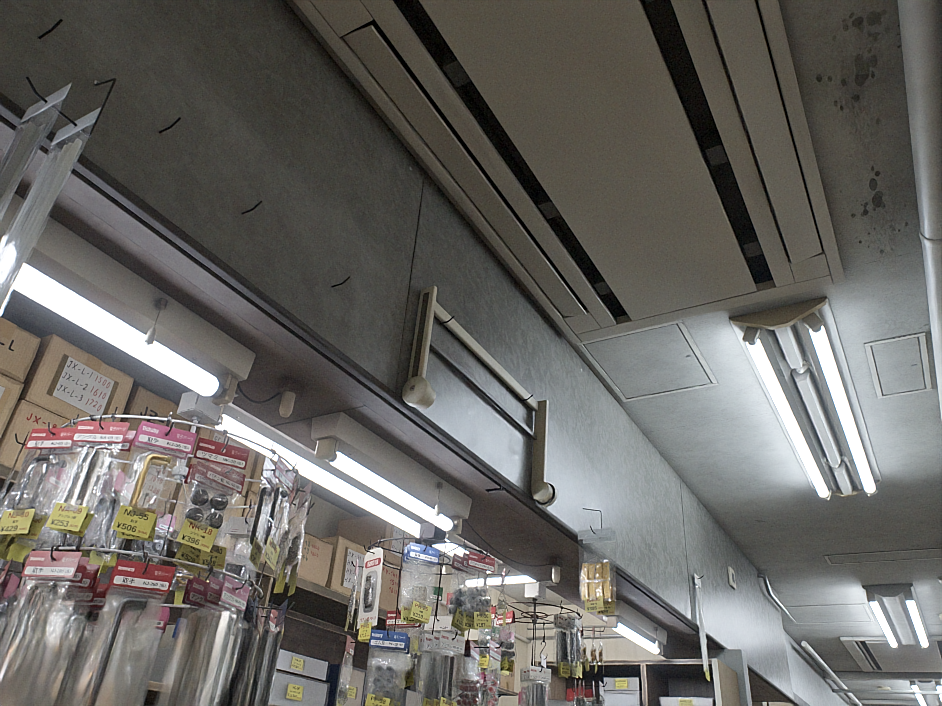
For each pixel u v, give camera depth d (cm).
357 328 124.5
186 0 105.5
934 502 292.4
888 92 133.8
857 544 341.2
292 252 113.9
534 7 121.2
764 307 191.2
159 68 98.3
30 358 203.1
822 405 228.4
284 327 111.4
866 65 129.3
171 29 101.8
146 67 96.4
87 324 97.7
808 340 196.9
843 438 244.1
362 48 130.2
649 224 163.4
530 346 187.6
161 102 97.4
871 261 173.1
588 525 196.4
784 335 192.5
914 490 284.0
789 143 142.0
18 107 79.5
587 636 465.9
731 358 213.2
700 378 223.7
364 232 132.4
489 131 148.2
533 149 147.1
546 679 199.8
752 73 128.8
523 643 480.7
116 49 92.9
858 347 203.9
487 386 162.0
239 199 106.2
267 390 129.9
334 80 134.3
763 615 375.3
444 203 162.3
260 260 107.3
